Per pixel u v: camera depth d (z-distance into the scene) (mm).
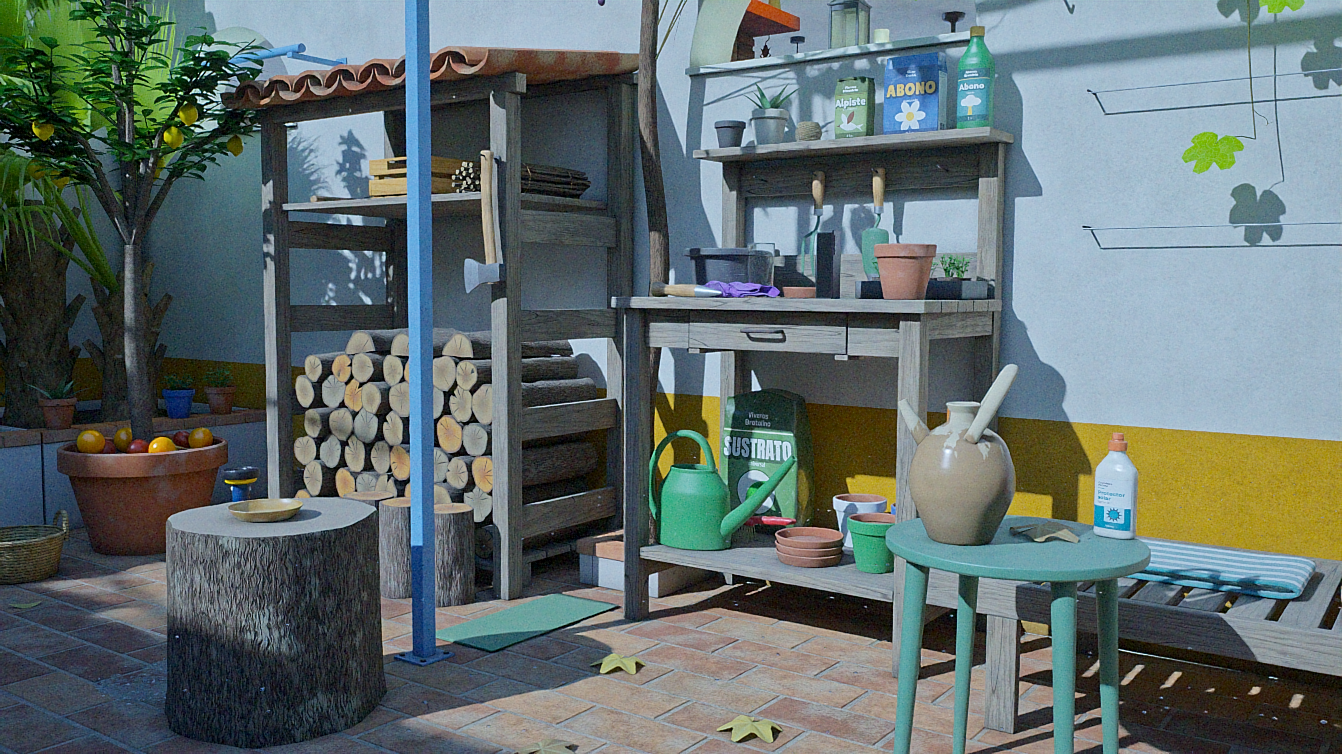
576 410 3382
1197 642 2014
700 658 2672
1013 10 2818
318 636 2184
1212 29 2561
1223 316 2583
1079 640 2722
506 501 3133
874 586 2574
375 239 4035
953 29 6226
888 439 3084
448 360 3311
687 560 2862
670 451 3515
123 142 3479
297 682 2159
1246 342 2558
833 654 2708
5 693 2416
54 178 3518
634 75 3448
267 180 3672
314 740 2171
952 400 2972
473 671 2570
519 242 3116
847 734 2218
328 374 3676
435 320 4092
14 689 2434
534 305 3808
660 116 3461
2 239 4259
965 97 2766
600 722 2271
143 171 3843
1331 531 2483
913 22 6432
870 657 2687
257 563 2119
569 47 3653
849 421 3150
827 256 2686
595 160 3619
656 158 3296
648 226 3326
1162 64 2626
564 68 3203
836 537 2833
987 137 2718
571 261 3702
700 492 2902
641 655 2690
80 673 2538
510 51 2987
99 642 2761
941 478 1789
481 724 2257
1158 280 2659
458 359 3322
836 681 2525
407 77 2552
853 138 2893
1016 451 2880
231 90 8801
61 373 4520
